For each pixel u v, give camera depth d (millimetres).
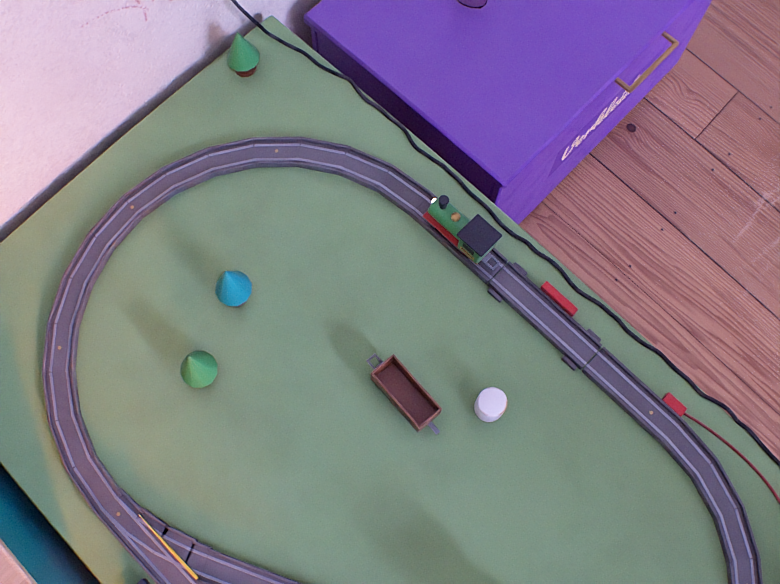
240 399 1110
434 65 1330
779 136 1796
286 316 1149
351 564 1044
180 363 1123
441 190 1217
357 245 1186
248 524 1056
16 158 1115
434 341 1143
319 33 1361
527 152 1282
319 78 1274
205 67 1280
